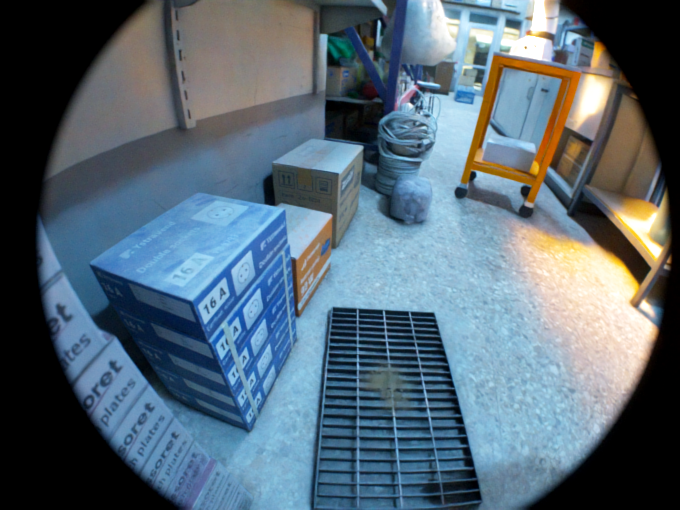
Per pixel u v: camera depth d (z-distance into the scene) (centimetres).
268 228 44.7
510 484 44.7
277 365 60.3
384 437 50.8
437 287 90.7
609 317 82.7
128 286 32.9
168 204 59.6
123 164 46.6
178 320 33.5
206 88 62.4
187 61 54.6
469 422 55.5
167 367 44.5
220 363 37.2
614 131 123.1
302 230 74.7
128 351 53.5
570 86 102.8
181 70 51.8
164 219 43.7
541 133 197.0
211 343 34.4
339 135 207.4
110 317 49.2
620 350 71.1
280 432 51.8
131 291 33.4
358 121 255.7
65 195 36.8
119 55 39.2
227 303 37.3
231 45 66.3
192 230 41.7
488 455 49.8
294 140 115.9
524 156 130.6
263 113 89.0
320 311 78.8
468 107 541.4
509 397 60.3
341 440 51.5
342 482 43.8
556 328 78.4
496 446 51.2
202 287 32.0
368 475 46.5
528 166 131.7
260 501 41.3
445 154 225.0
